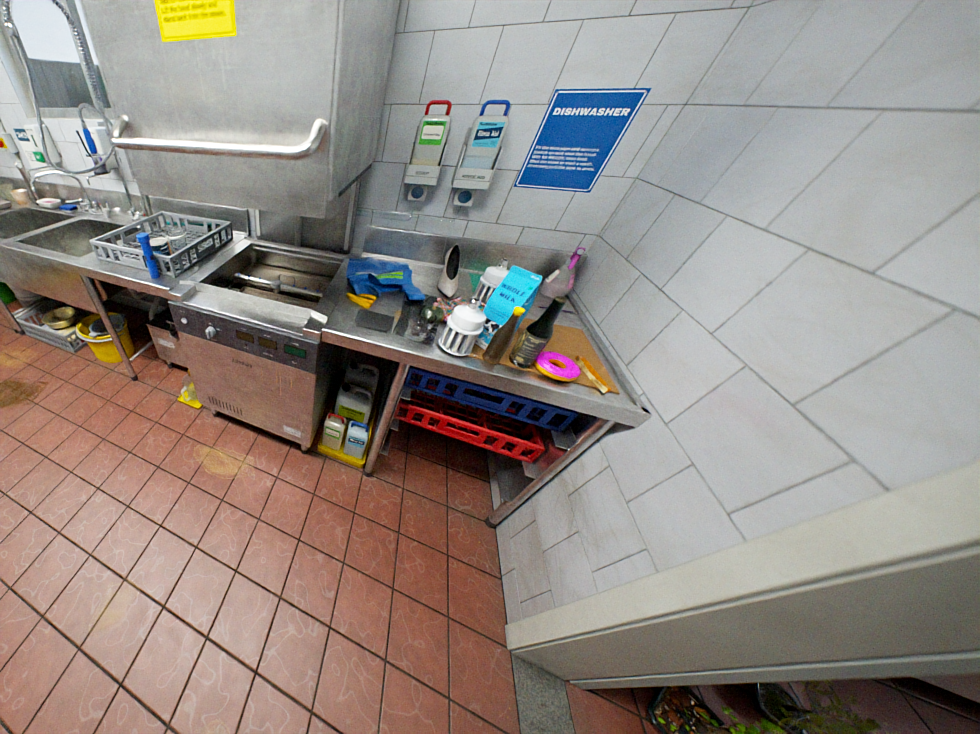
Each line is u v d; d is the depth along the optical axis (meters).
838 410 0.444
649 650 0.674
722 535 0.540
